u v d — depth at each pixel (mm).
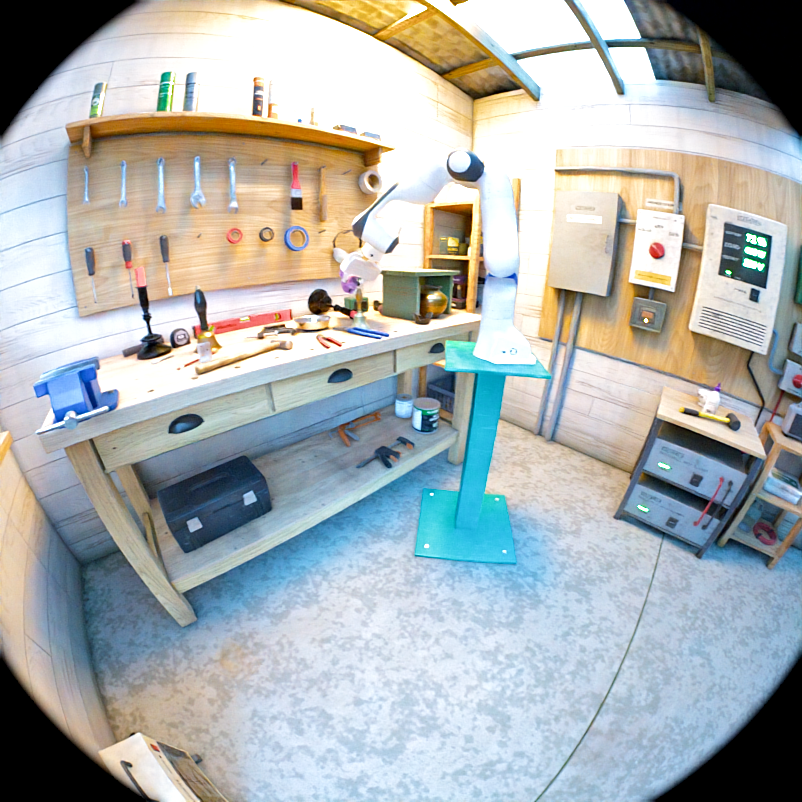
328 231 1407
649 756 404
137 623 829
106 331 905
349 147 1284
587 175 1428
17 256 557
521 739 596
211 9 567
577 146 1408
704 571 1021
